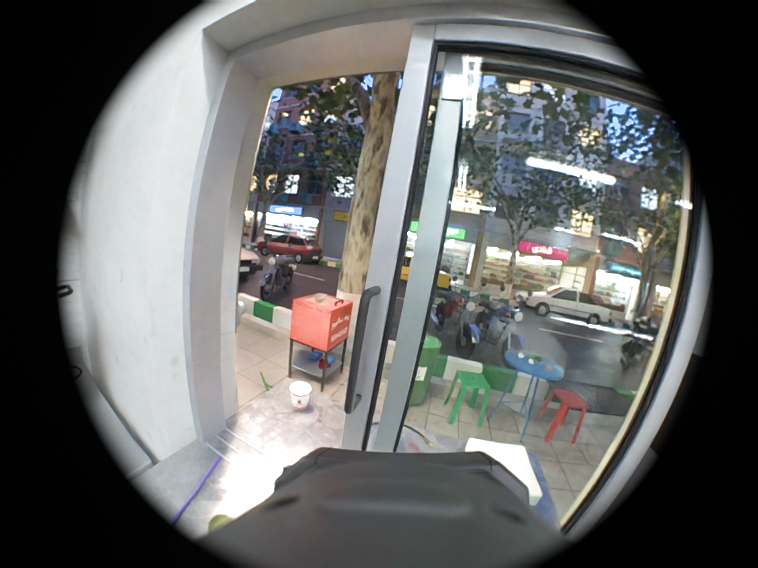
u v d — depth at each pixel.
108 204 0.353
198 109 0.299
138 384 0.350
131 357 0.347
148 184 0.280
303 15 0.237
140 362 0.331
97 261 0.395
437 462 0.088
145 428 0.374
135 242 0.302
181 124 0.281
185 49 0.251
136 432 0.408
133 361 0.345
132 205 0.303
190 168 0.322
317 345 2.041
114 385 0.426
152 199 0.276
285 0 0.208
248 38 0.276
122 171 0.322
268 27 0.256
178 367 0.360
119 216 0.328
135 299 0.313
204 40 0.253
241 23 0.241
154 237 0.291
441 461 0.089
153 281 0.301
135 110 0.308
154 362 0.311
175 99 0.256
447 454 0.100
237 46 0.292
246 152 0.426
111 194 0.346
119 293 0.343
